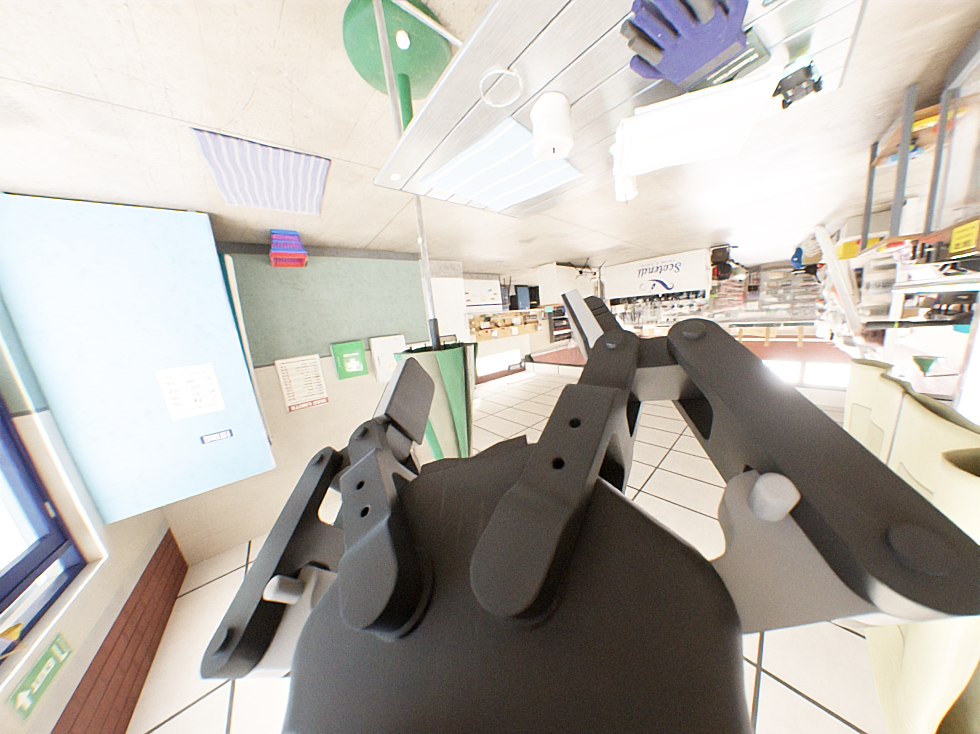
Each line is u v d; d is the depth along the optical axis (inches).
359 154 57.53
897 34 35.83
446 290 175.16
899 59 40.11
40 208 52.01
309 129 47.90
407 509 2.39
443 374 38.85
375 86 38.39
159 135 43.03
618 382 2.42
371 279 133.31
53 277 54.21
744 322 386.62
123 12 25.78
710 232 152.39
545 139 16.60
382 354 135.92
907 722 7.03
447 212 96.74
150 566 73.70
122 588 61.41
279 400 110.91
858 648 53.94
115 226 59.85
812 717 45.35
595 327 3.19
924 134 52.04
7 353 48.79
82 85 32.32
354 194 74.94
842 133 60.74
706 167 76.31
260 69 35.04
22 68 28.81
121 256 61.05
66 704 41.38
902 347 265.71
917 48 38.04
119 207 59.94
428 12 30.37
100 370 60.28
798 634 58.52
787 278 343.66
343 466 3.51
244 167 55.30
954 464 6.82
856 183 90.48
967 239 35.08
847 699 46.75
